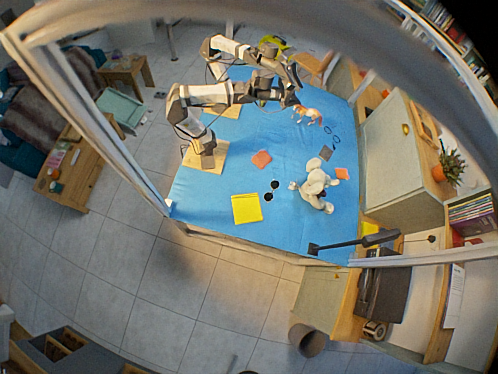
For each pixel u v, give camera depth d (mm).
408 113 647
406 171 671
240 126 1039
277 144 1014
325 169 983
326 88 2100
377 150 950
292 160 992
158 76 2230
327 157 986
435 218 637
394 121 774
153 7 78
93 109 255
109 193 1851
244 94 562
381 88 1267
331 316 986
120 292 1642
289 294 1636
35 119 1318
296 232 907
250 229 912
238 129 1034
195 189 955
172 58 2279
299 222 918
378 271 800
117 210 1811
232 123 1043
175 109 597
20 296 1587
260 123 1045
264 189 955
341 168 987
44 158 1645
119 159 388
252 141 1016
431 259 369
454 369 219
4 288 1594
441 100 62
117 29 2042
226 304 1625
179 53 2362
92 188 1767
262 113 1063
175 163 1914
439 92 58
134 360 1495
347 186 962
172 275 1681
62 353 1133
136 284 1661
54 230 1768
